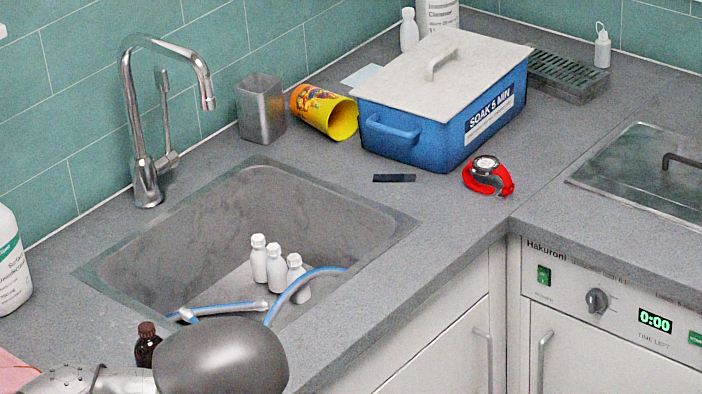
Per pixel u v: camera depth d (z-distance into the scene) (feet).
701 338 6.584
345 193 7.314
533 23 8.909
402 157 7.518
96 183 7.325
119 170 7.435
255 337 4.270
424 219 7.056
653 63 8.364
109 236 7.122
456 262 6.751
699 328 6.584
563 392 7.517
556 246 6.902
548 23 8.821
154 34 7.309
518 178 7.333
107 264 6.960
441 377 7.162
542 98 8.075
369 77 7.615
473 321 7.244
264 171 7.637
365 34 8.844
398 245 6.871
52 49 6.766
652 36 8.300
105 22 6.994
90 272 6.842
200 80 6.451
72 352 6.302
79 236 7.142
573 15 8.646
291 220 7.692
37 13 6.612
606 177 7.235
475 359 7.410
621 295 6.844
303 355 6.174
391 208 7.157
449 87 7.449
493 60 7.690
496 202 7.146
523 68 7.769
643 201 7.024
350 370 6.405
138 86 7.342
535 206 7.088
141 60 7.295
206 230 7.494
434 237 6.909
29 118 6.792
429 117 7.194
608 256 6.683
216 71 7.808
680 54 8.220
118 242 7.059
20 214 6.953
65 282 6.791
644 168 7.284
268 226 7.815
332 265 7.610
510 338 7.605
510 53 7.751
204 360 4.189
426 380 7.040
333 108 7.990
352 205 7.269
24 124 6.779
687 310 6.582
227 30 7.768
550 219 6.975
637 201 7.028
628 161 7.356
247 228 7.765
